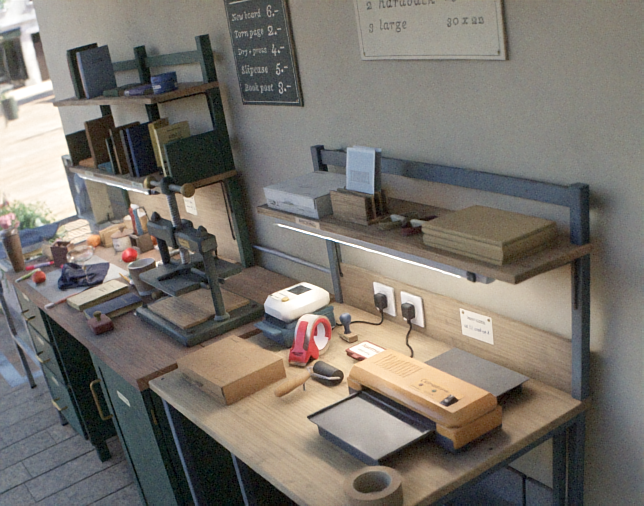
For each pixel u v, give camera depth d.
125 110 3.229
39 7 3.619
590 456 1.831
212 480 2.414
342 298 2.333
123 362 2.216
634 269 1.483
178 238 2.214
